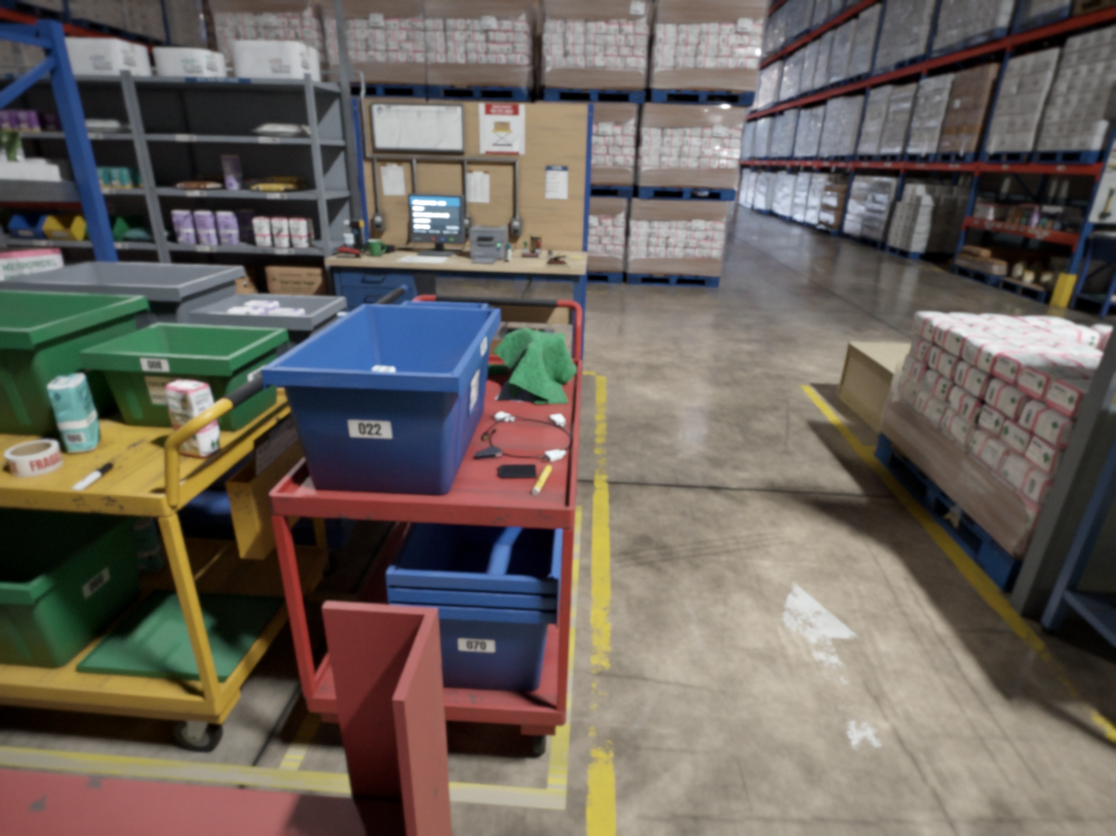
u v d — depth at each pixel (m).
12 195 2.186
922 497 3.050
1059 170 7.662
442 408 1.271
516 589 1.418
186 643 1.700
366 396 1.266
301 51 3.657
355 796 0.213
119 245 4.014
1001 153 8.904
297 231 3.953
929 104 10.663
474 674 1.573
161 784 0.213
